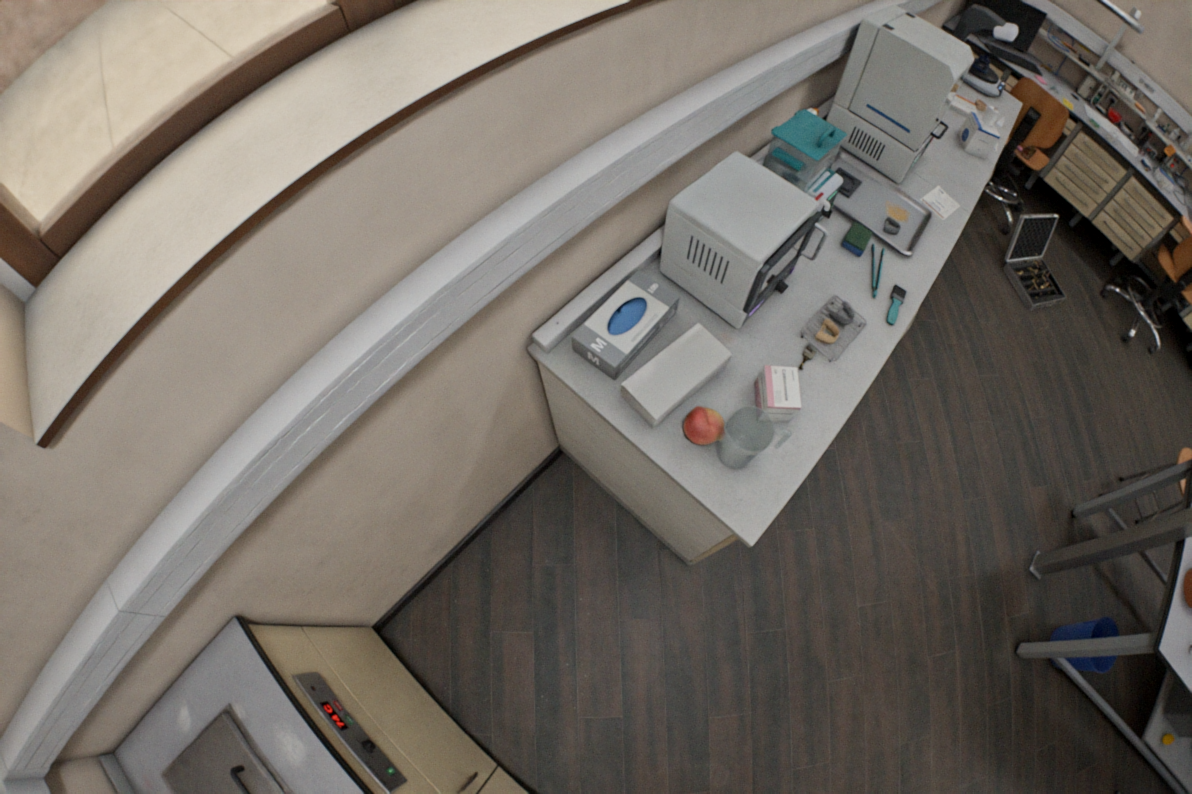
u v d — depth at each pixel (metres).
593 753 1.455
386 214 0.599
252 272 0.487
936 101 1.097
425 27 0.583
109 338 0.371
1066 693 1.402
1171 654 0.769
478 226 0.746
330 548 1.021
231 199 0.442
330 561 1.056
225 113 0.526
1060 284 2.319
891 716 1.464
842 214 1.342
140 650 0.630
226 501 0.587
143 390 0.438
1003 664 1.501
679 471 1.032
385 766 0.872
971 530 1.747
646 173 0.913
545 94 0.658
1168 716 1.053
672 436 1.063
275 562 0.872
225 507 0.591
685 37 0.779
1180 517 0.931
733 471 1.031
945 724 1.426
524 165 0.738
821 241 1.065
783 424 1.073
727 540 1.114
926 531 1.755
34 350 0.369
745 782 1.397
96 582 0.483
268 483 0.645
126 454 0.454
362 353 0.655
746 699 1.527
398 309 0.683
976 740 1.380
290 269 0.531
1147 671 1.362
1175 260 1.650
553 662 1.589
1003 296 2.252
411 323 0.698
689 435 1.016
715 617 1.652
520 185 0.765
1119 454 1.858
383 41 0.572
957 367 2.063
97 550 0.466
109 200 0.457
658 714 1.513
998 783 1.281
